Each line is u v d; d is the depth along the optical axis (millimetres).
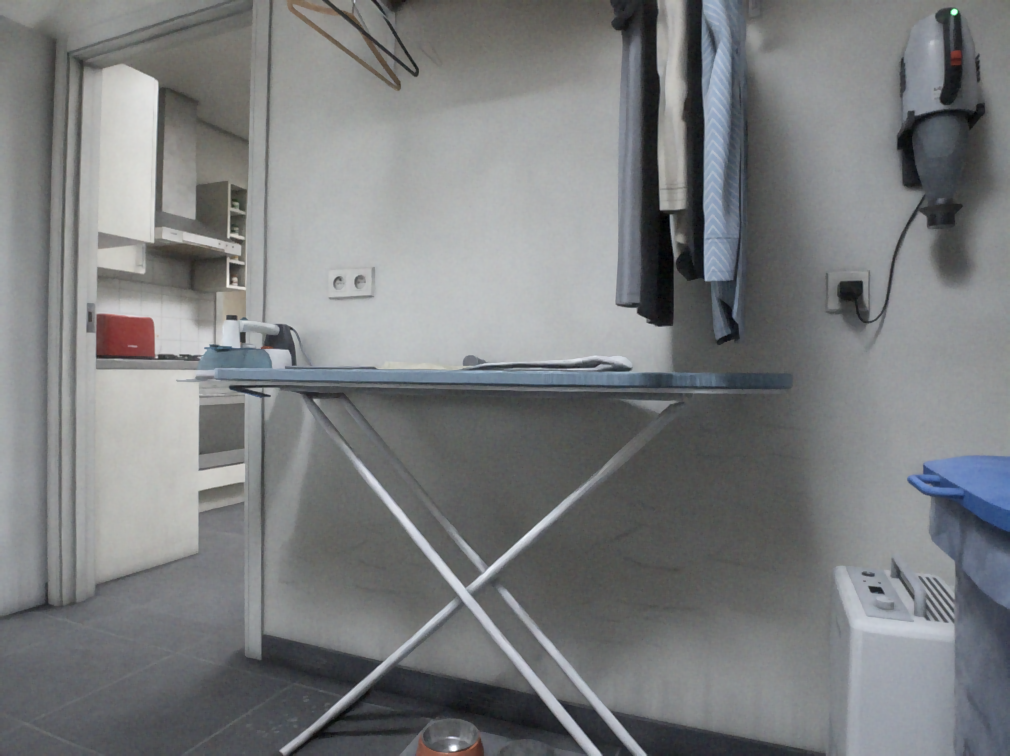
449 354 1631
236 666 1817
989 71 1183
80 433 2285
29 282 2203
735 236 893
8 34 2113
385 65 1528
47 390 2252
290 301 1832
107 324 2546
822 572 1294
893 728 924
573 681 1324
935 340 1219
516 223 1561
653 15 1064
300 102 1824
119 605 2261
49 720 1500
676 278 1412
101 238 2595
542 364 1176
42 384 2250
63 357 2237
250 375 1350
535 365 1186
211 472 3753
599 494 1478
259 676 1761
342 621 1757
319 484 1789
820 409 1298
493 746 1439
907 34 1237
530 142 1548
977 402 1191
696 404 1394
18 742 1403
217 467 3813
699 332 1393
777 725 1324
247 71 3613
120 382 2558
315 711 1584
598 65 1483
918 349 1230
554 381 1091
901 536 1239
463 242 1617
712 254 887
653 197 1084
